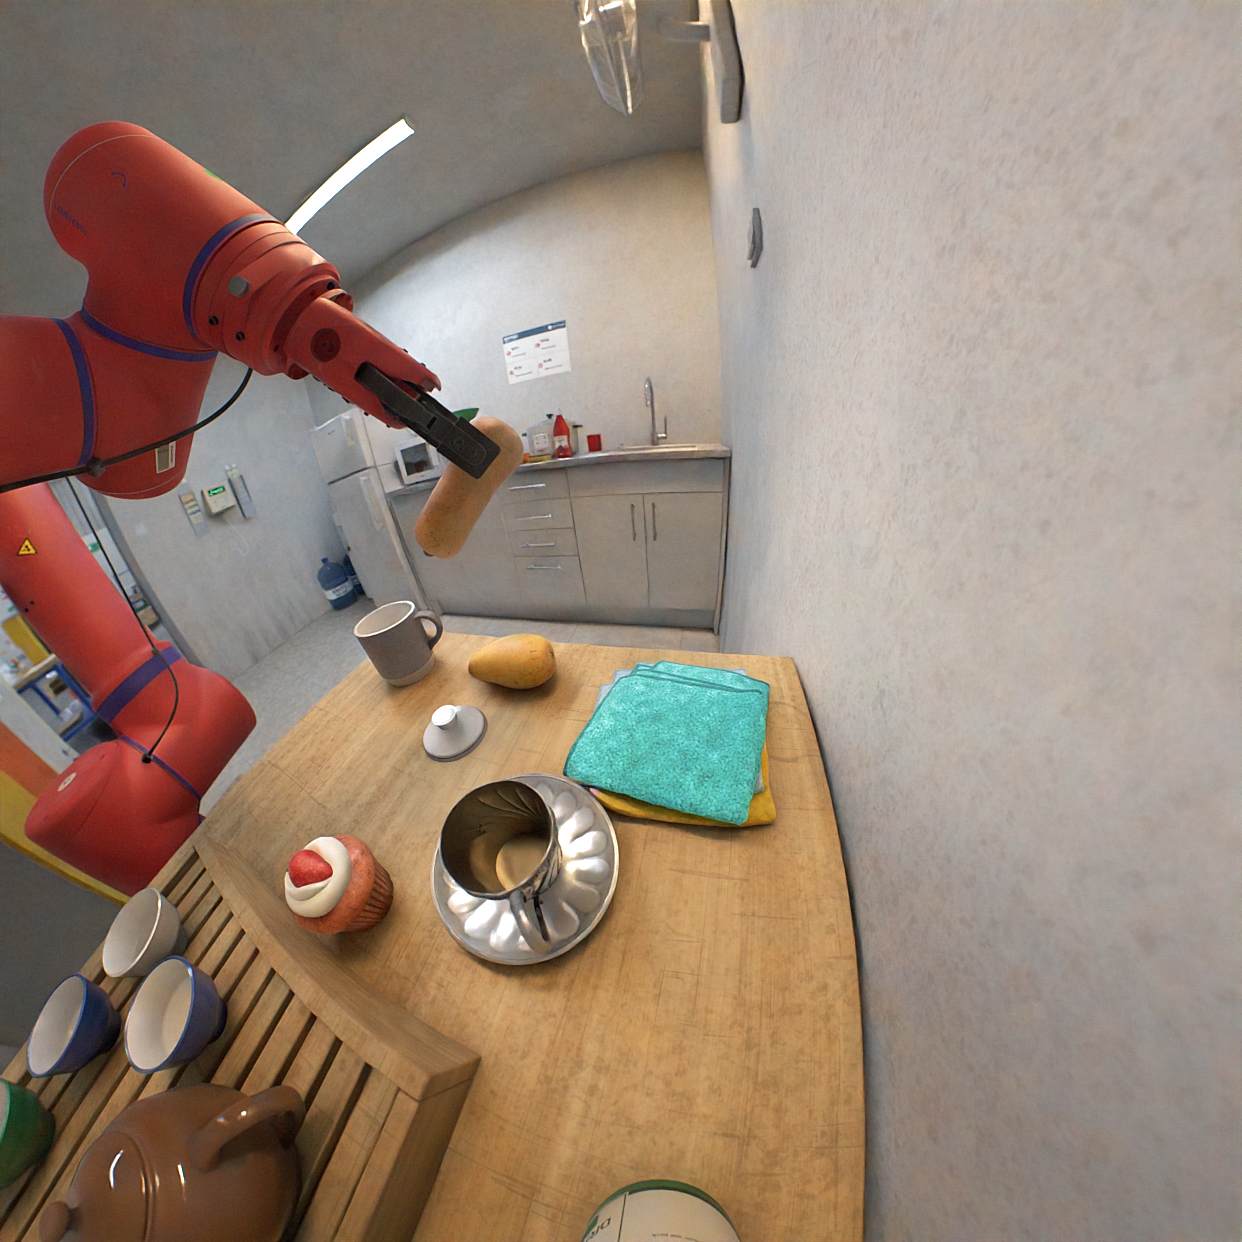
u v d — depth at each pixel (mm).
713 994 116
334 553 2441
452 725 296
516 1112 61
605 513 1381
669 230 1004
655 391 1510
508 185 885
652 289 1205
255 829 187
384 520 1633
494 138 572
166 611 1071
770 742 270
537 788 245
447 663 421
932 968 68
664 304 1240
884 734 170
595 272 1195
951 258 65
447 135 494
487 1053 88
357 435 1351
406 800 241
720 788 210
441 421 176
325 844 143
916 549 149
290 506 1949
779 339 375
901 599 165
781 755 256
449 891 170
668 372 1439
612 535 1432
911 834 120
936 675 128
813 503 325
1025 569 74
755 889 167
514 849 204
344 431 1287
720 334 1210
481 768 274
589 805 227
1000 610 87
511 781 192
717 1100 65
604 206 969
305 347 112
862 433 199
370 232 907
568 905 170
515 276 1252
